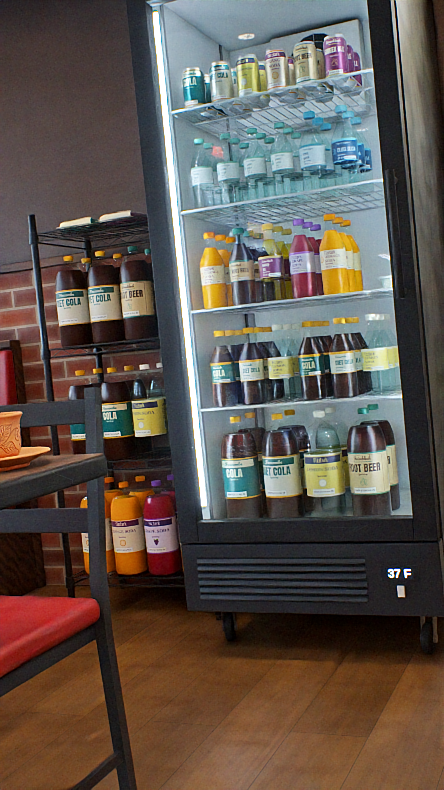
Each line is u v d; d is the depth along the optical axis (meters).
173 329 2.560
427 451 2.316
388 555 2.382
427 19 2.793
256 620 2.921
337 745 1.961
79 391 3.137
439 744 1.919
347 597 2.432
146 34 2.520
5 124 3.598
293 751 1.953
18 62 3.553
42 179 3.553
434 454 2.369
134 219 3.098
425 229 2.476
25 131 3.565
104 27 3.400
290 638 2.708
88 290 3.097
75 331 3.121
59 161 3.518
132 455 3.116
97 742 2.098
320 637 2.691
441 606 2.339
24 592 3.554
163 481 3.439
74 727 2.198
